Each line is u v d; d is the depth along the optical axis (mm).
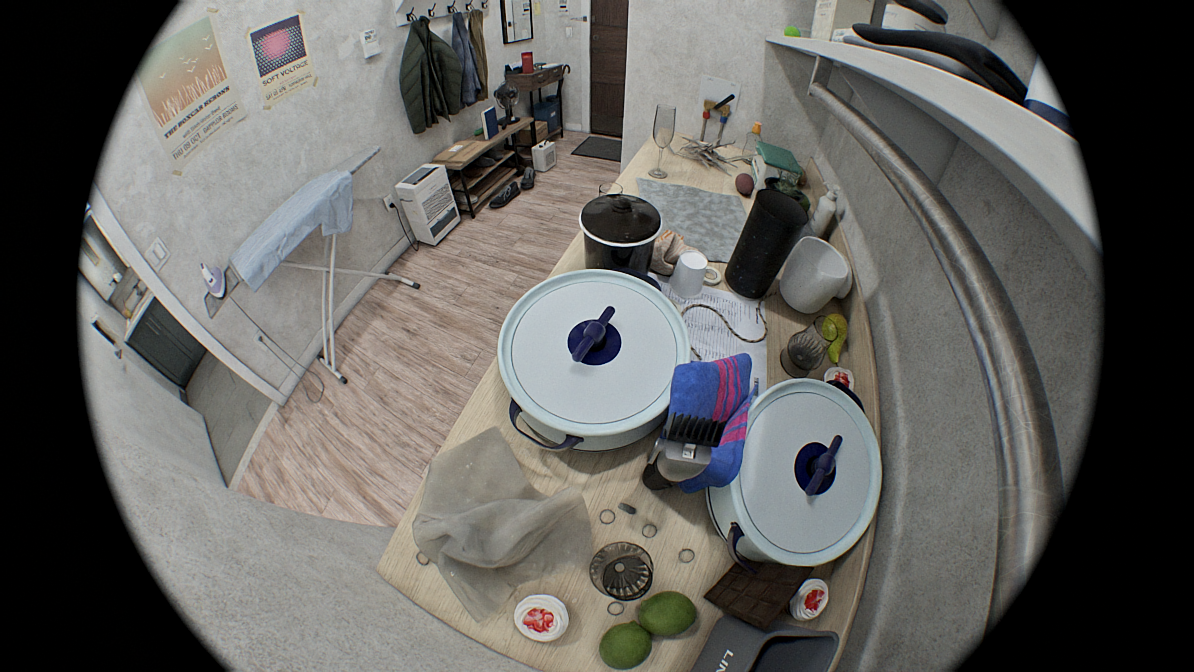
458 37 1514
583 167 2736
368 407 1332
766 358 506
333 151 1229
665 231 686
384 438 1242
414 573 288
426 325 1657
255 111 670
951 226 74
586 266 590
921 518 175
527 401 379
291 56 687
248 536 129
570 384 392
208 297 669
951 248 73
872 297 476
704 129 1053
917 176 101
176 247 491
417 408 1354
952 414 196
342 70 1015
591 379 395
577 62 2657
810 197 872
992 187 149
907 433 274
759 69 803
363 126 1343
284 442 1125
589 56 2565
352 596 185
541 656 229
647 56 933
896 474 262
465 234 2146
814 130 870
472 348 1572
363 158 1205
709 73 898
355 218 1563
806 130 888
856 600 185
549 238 2098
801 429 341
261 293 1049
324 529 286
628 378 397
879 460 288
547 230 2151
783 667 152
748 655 149
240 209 804
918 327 315
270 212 986
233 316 889
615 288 492
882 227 466
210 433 991
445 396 1402
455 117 2024
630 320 452
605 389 388
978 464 124
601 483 390
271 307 1129
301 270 1285
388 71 1297
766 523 275
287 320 1253
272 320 1148
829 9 357
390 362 1502
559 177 2618
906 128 256
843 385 378
